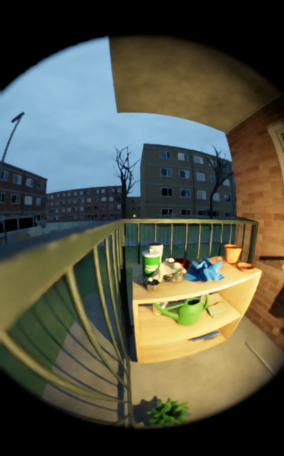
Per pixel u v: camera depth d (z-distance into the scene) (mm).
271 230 658
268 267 659
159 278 522
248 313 753
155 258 553
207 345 561
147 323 622
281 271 492
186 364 463
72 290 115
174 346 630
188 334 493
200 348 552
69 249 87
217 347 542
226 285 429
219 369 309
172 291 446
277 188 528
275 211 595
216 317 566
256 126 473
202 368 381
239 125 693
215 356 455
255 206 848
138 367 482
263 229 759
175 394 198
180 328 553
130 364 465
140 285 503
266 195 679
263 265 728
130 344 724
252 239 879
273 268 595
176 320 604
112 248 434
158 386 293
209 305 719
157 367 476
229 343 530
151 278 511
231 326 561
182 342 658
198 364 432
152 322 630
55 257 66
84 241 121
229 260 656
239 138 796
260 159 630
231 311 582
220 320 536
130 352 635
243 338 505
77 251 102
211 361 420
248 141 687
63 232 109
